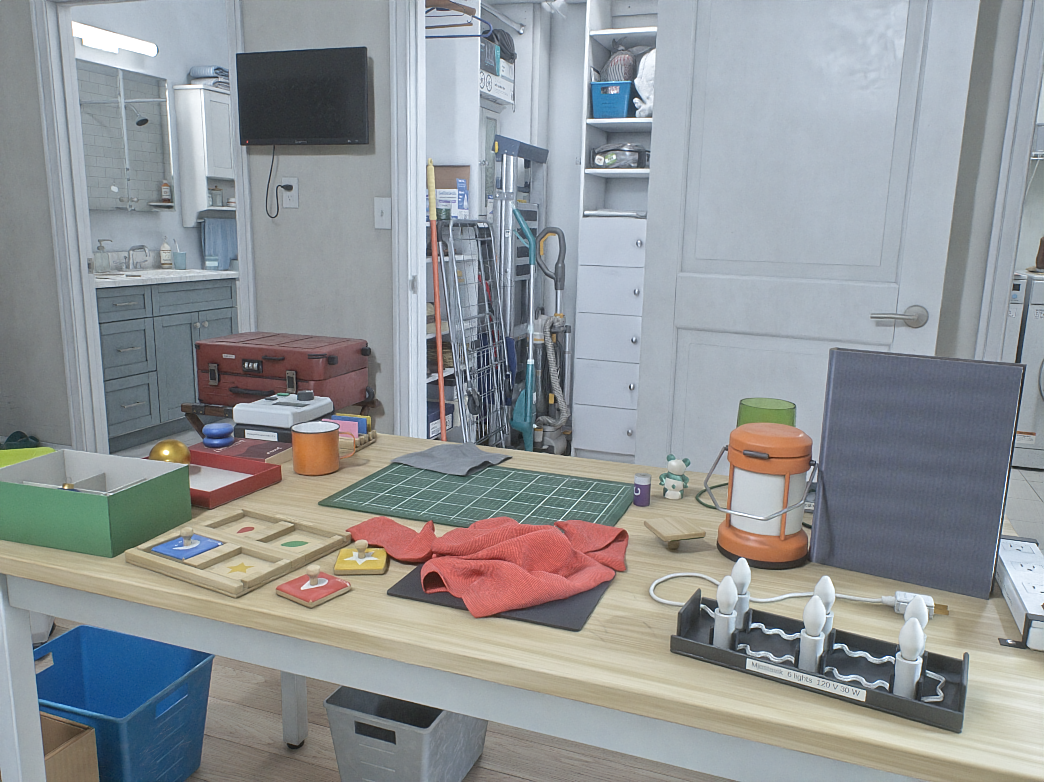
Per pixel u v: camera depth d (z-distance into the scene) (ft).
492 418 12.890
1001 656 2.843
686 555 3.644
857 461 3.436
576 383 13.375
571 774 5.894
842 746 2.382
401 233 9.980
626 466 4.972
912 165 7.500
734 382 8.635
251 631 3.280
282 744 6.158
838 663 2.736
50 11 11.291
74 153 11.786
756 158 8.155
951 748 2.329
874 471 3.408
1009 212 7.762
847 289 7.938
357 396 9.878
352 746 5.226
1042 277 13.174
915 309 7.653
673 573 3.452
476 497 4.314
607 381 13.187
